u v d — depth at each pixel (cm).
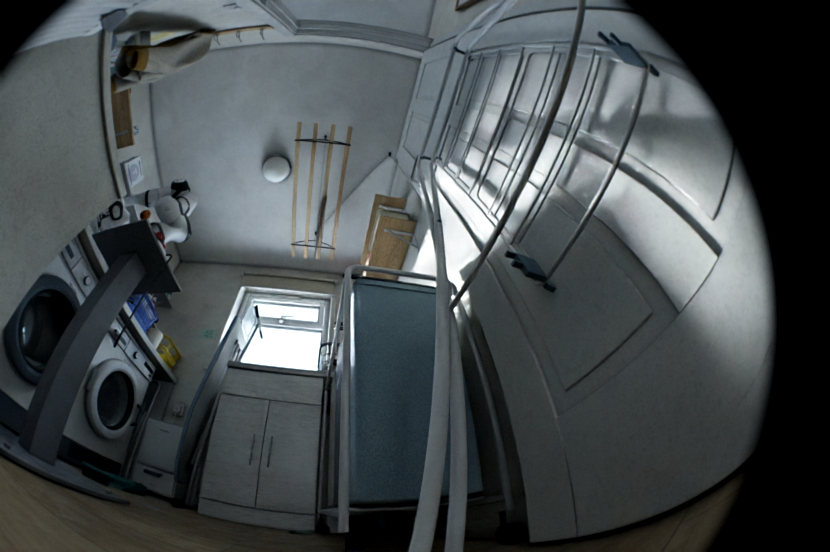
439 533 66.3
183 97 130.6
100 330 60.3
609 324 23.6
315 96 145.6
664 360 14.0
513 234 46.3
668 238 12.8
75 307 73.6
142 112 122.7
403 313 74.7
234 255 261.3
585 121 21.5
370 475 45.8
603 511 16.2
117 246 72.9
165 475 109.2
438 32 83.7
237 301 241.8
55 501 15.7
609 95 13.9
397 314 74.1
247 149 176.5
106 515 25.6
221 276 255.4
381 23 96.1
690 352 10.2
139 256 77.6
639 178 15.5
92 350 56.5
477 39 35.0
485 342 68.4
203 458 122.7
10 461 13.9
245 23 59.6
